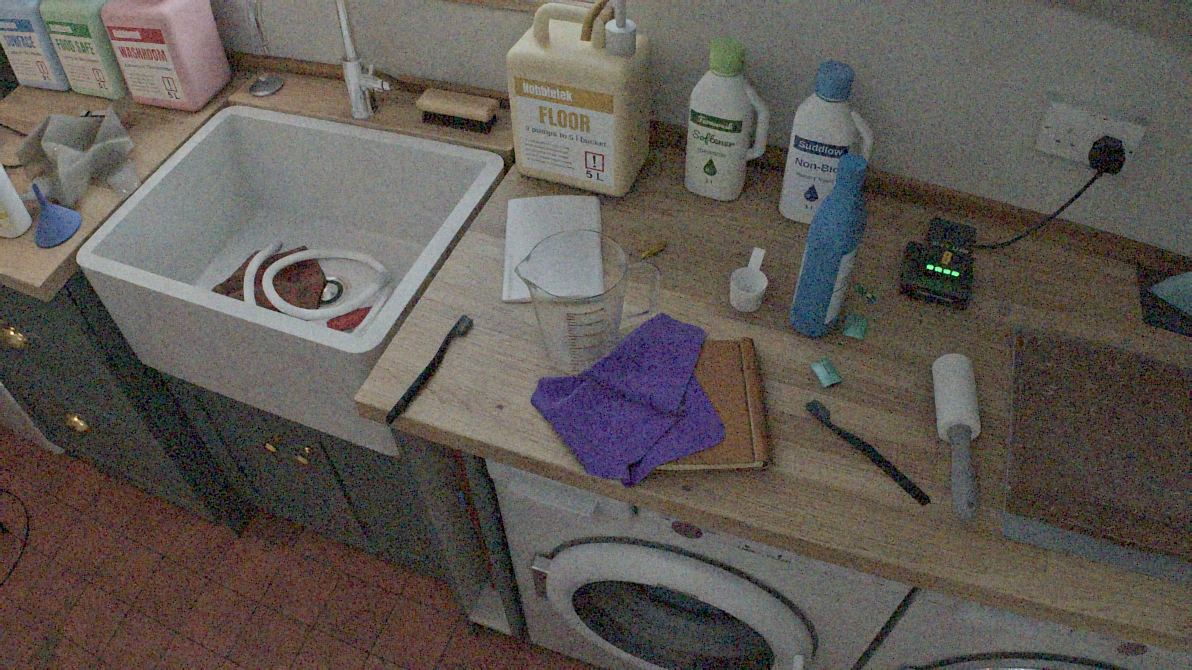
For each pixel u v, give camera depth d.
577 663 1.707
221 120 1.442
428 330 1.095
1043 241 1.196
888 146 1.223
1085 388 0.972
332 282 1.481
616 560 1.180
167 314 1.202
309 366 1.146
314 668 1.694
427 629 1.758
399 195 1.459
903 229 1.212
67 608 1.757
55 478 2.000
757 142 1.182
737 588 1.133
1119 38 0.952
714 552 1.130
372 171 1.438
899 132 1.198
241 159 1.525
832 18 1.105
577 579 1.244
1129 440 0.923
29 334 1.422
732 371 1.016
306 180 1.519
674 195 1.265
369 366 1.099
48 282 1.191
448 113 1.350
